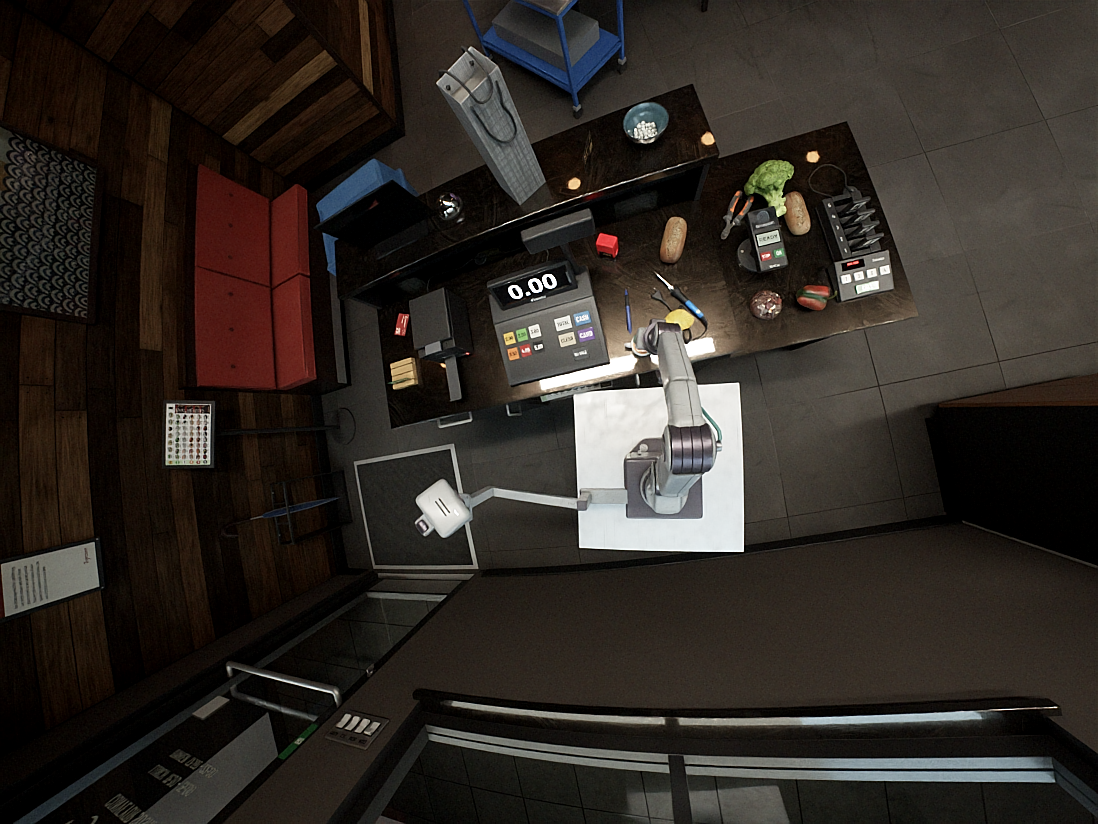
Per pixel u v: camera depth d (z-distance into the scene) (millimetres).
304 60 1692
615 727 778
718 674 858
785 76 1575
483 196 890
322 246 2301
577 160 809
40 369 1104
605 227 982
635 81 1840
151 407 1457
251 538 1801
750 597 1179
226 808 689
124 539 1260
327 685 1064
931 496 1340
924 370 1367
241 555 1723
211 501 1644
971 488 1164
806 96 1543
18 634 922
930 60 1354
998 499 1058
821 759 596
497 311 1001
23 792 718
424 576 2181
